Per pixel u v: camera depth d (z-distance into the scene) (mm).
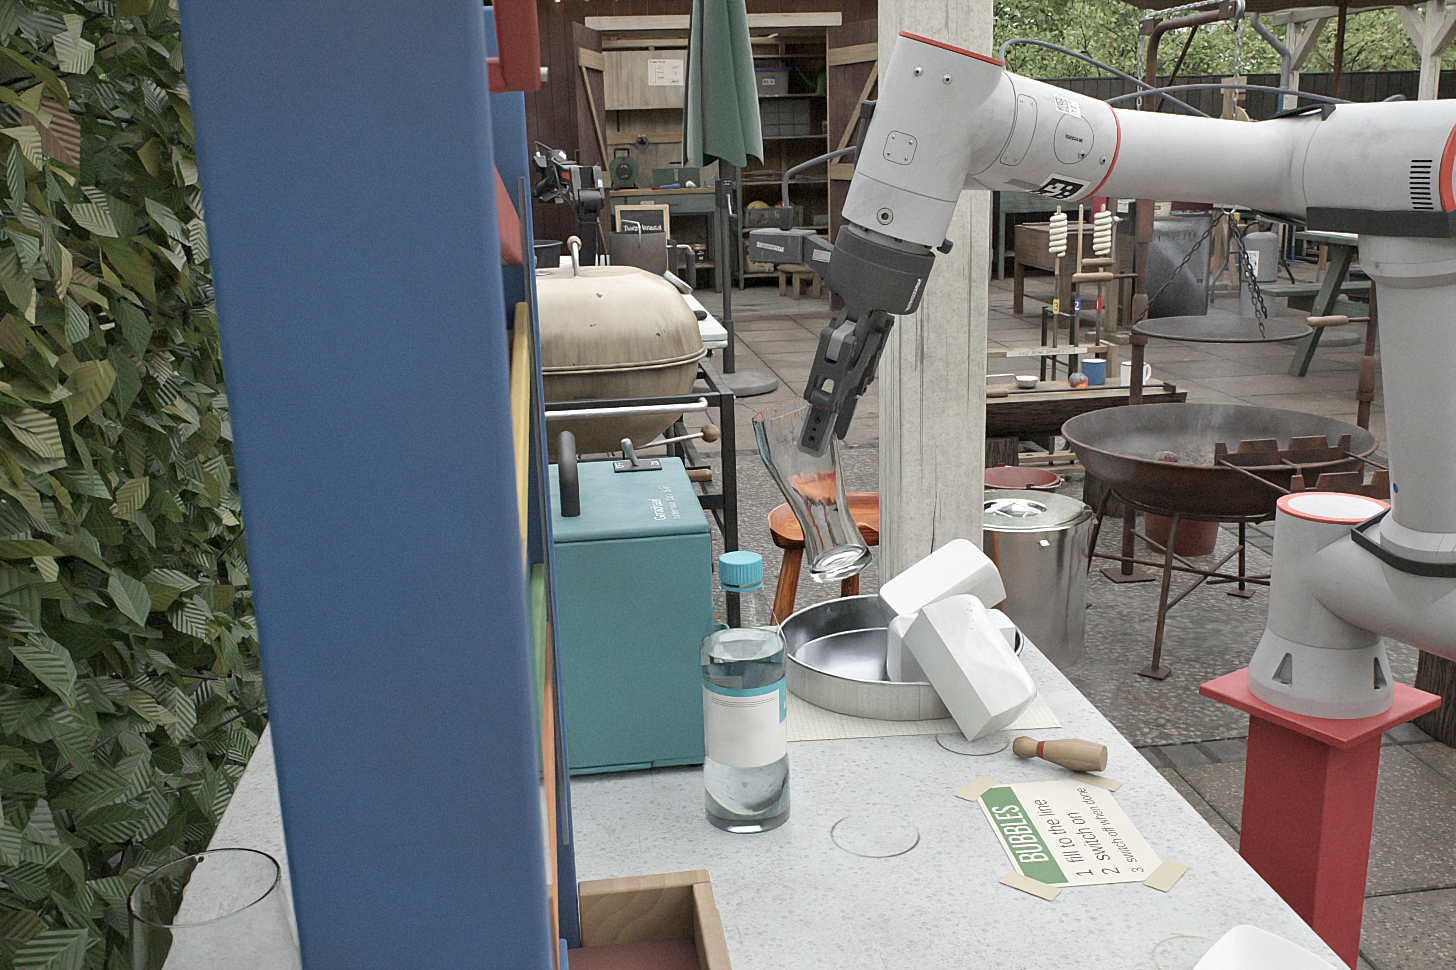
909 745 1119
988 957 827
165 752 1335
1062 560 3046
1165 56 15568
